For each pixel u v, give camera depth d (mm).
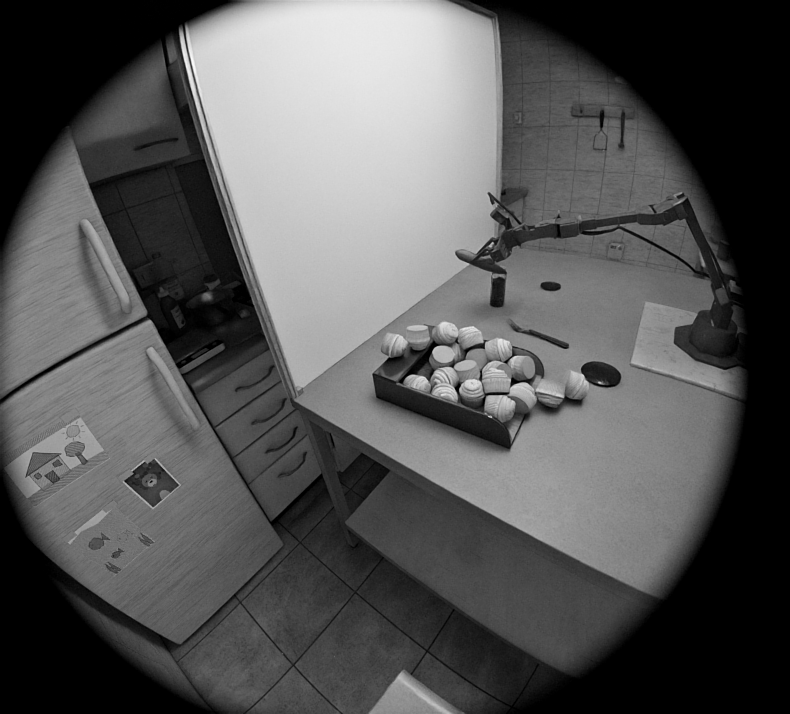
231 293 1471
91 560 760
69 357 656
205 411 1010
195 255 1379
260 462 1244
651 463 572
